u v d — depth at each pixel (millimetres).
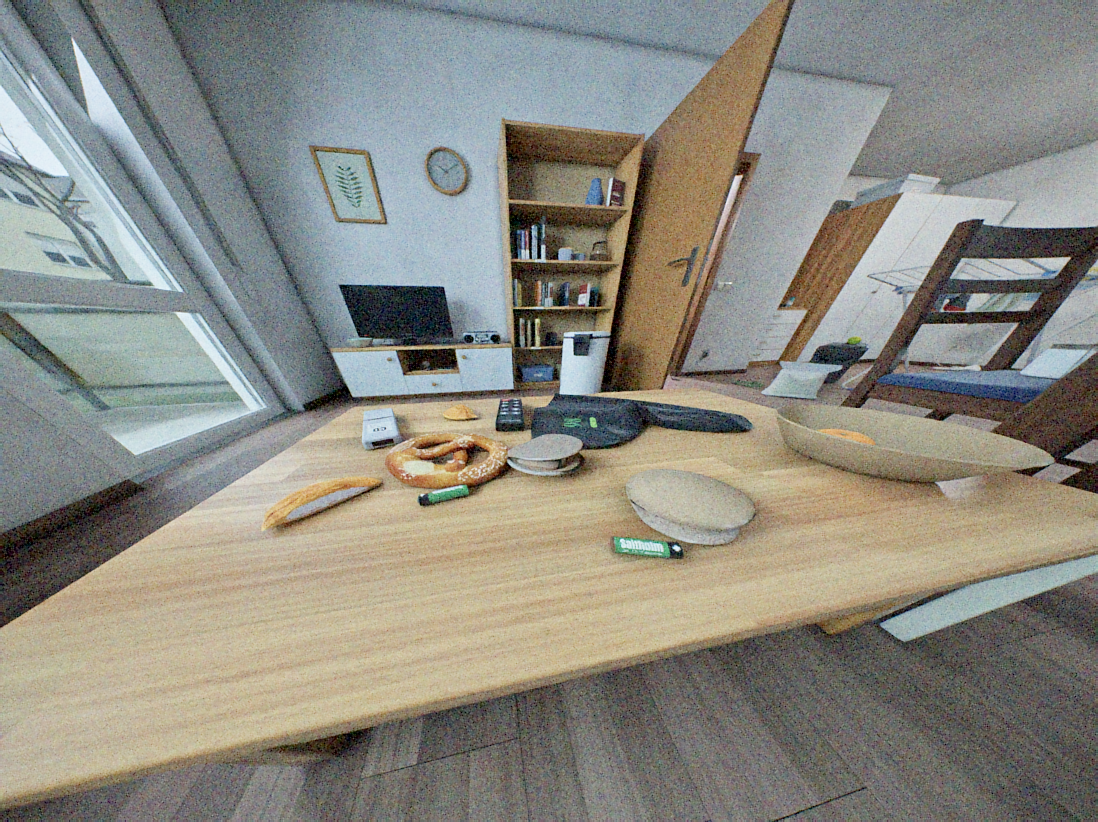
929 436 294
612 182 1457
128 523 674
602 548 189
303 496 223
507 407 477
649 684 355
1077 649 386
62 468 678
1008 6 1189
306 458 331
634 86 1409
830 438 262
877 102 1620
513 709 334
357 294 1587
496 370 1833
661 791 273
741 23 1240
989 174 2510
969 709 328
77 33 808
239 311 1262
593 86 1385
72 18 801
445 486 253
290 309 1594
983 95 1653
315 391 1733
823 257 2718
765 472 284
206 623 144
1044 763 287
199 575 173
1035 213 2330
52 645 135
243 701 113
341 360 1620
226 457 1027
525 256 1589
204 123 1188
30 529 615
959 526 205
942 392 594
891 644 395
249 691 116
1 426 600
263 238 1451
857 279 2575
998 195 2480
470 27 1214
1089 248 591
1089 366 395
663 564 176
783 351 3180
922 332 2999
